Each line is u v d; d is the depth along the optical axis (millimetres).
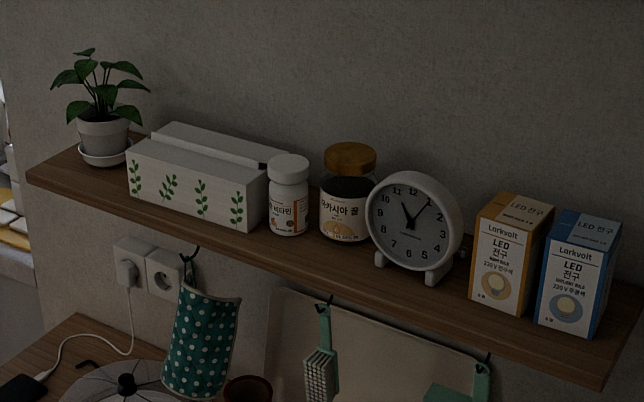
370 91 1257
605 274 1025
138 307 1751
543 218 1069
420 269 1157
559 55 1092
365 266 1196
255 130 1400
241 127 1412
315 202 1338
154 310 1729
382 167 1302
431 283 1152
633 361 1219
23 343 2074
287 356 1547
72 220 1744
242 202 1243
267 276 1524
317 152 1353
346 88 1276
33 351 1755
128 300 1663
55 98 1617
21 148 1732
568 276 1045
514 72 1132
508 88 1146
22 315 2025
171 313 1705
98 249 1740
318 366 1263
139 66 1473
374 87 1251
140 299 1737
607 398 1267
